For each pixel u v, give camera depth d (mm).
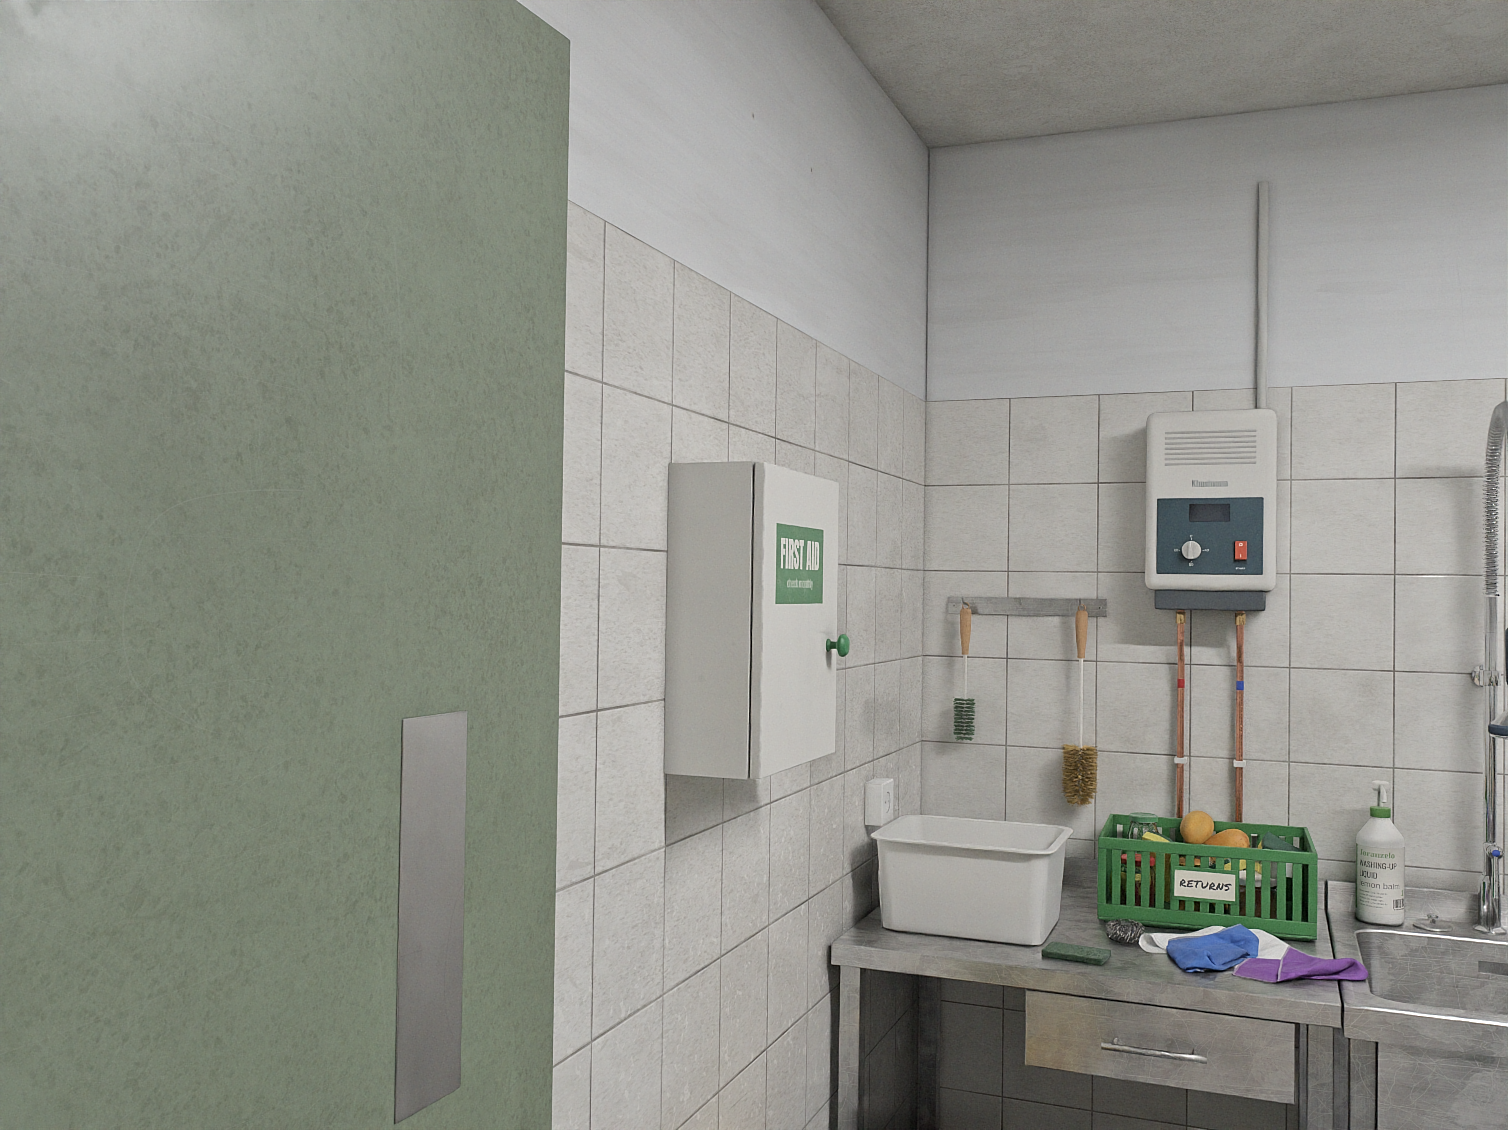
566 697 1517
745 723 1719
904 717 2923
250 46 832
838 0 2322
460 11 1034
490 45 1071
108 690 738
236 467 824
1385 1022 2066
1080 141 2964
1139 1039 2211
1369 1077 2095
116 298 741
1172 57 2547
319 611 893
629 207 1661
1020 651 2987
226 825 818
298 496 874
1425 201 2701
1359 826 2719
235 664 824
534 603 1136
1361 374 2738
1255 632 2802
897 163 2843
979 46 2509
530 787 1132
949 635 3049
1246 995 2142
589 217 1561
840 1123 2419
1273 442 2681
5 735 681
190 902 792
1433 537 2680
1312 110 2785
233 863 824
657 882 1747
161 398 770
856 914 2593
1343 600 2740
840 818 2492
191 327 791
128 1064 752
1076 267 2961
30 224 692
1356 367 2742
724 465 1738
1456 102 2684
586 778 1563
